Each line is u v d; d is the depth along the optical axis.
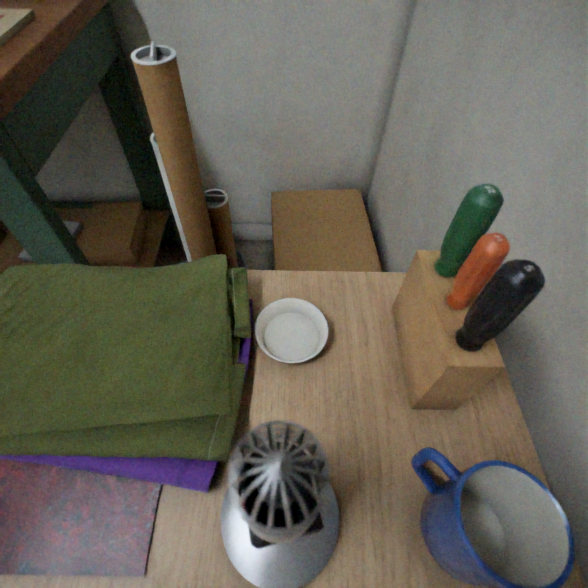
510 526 0.326
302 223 1.210
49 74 0.685
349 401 0.414
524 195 0.474
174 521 0.344
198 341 0.409
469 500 0.351
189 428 0.355
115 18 0.944
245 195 1.398
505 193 0.515
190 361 0.399
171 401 0.371
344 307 0.489
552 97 0.427
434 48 0.775
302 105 1.120
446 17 0.718
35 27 0.632
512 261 0.261
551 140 0.427
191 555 0.329
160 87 0.522
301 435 0.199
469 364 0.320
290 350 0.446
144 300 0.446
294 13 0.932
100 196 1.408
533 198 0.457
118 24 0.954
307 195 1.294
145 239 1.298
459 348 0.330
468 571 0.275
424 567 0.326
